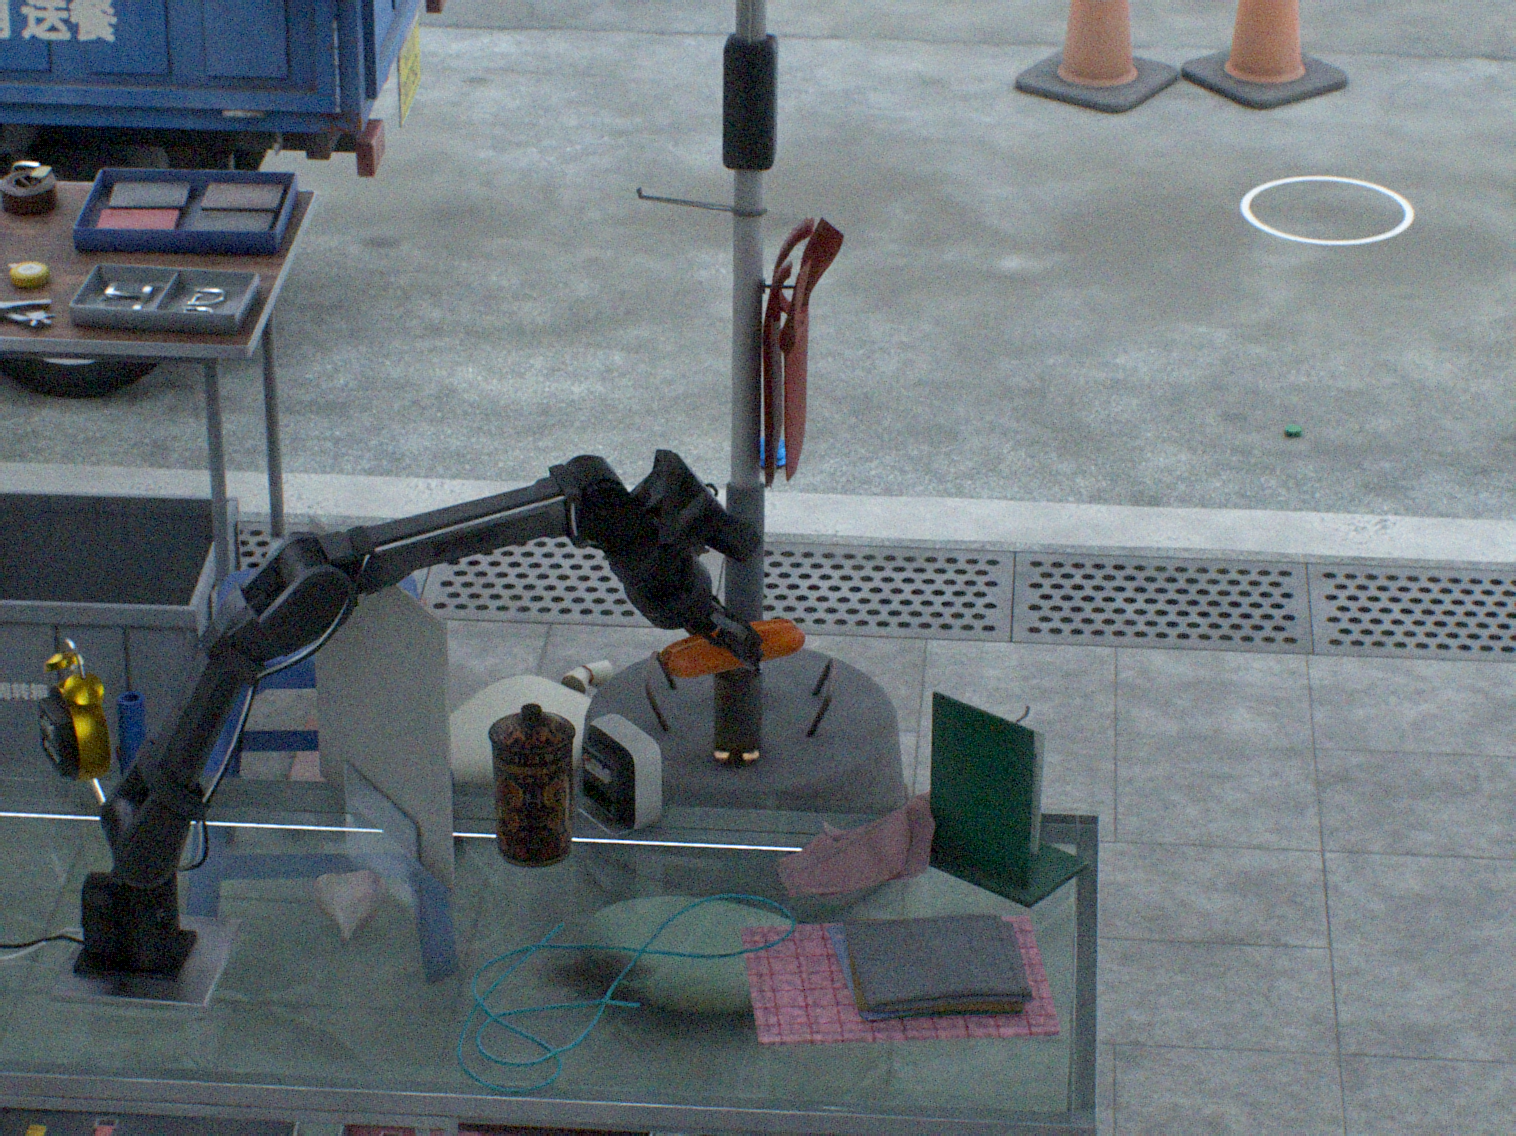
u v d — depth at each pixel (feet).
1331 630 22.083
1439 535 23.037
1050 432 24.182
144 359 19.493
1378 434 24.161
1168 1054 18.613
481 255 26.431
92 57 23.342
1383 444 24.045
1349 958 19.298
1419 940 19.433
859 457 23.894
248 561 22.769
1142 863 20.030
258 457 23.891
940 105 28.700
